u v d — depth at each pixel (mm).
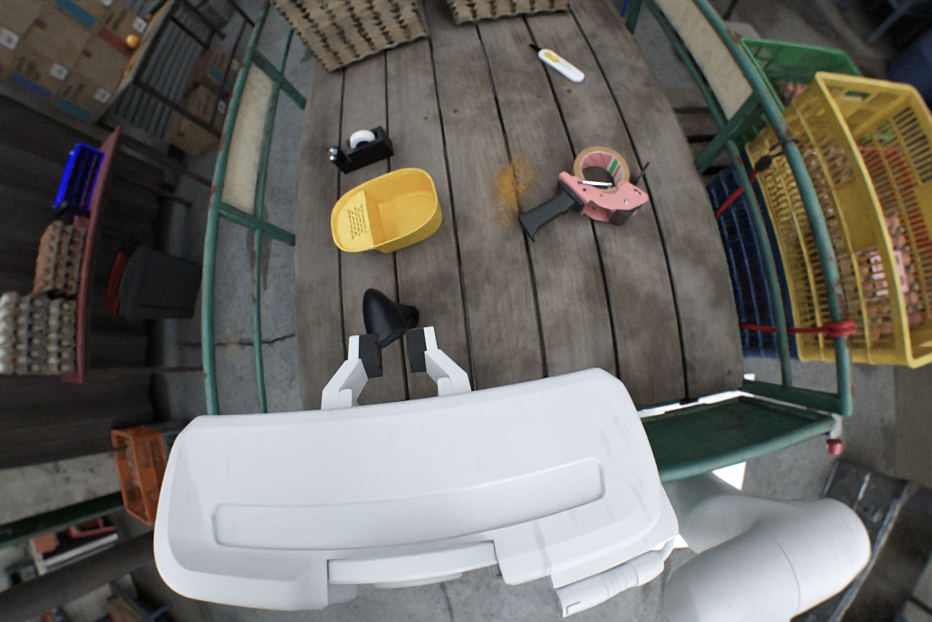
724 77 340
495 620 974
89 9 682
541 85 577
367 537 83
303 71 1586
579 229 529
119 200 1305
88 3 664
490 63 612
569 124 553
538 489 95
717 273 458
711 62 354
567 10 570
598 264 514
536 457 102
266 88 599
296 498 88
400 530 86
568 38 576
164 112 1770
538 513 89
